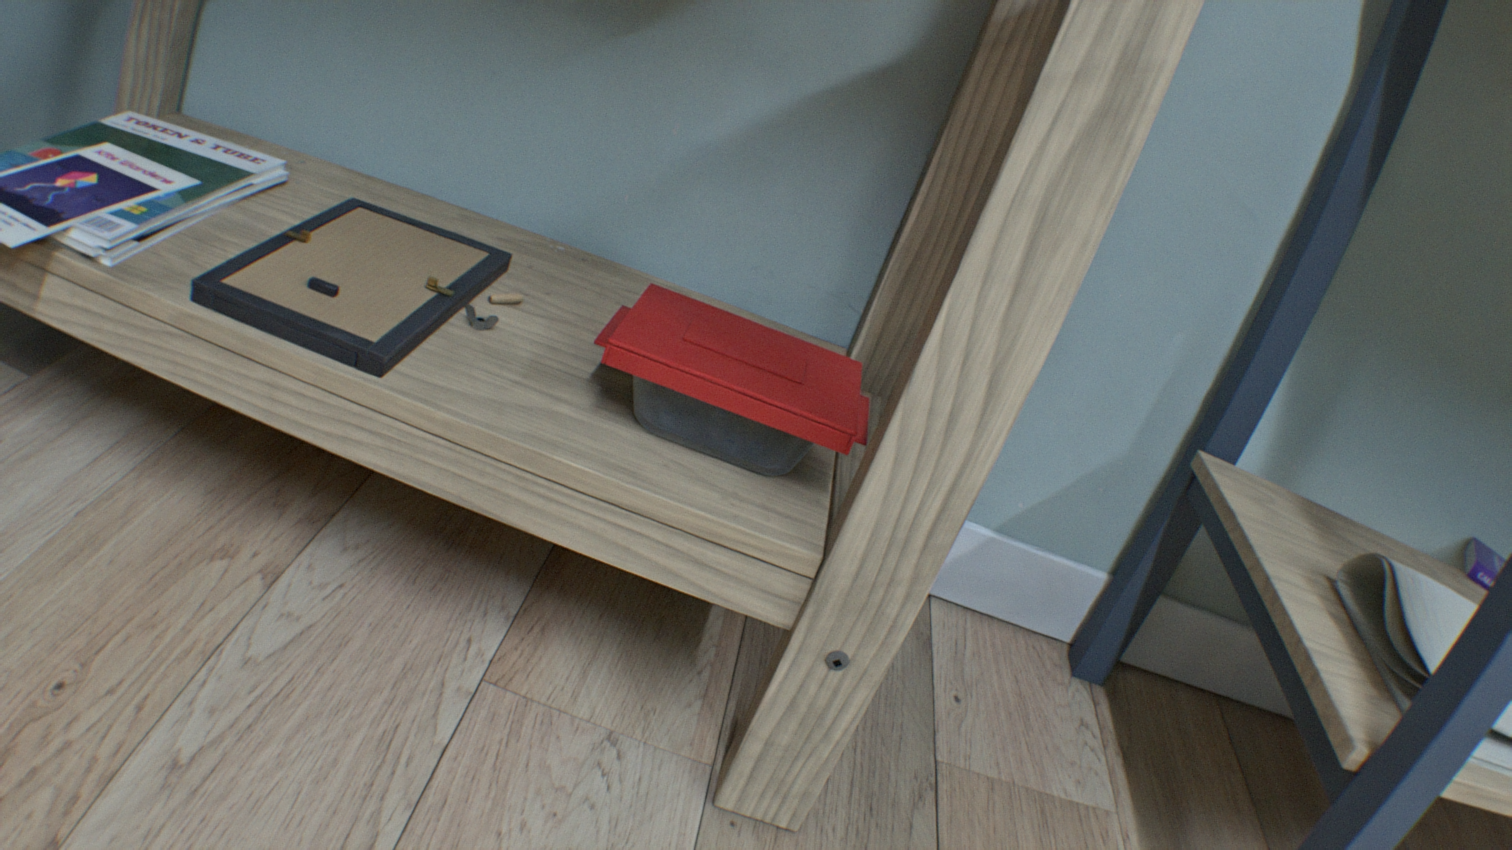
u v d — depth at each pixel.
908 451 0.620
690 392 0.678
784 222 0.996
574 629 0.877
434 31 0.945
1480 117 0.859
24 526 0.690
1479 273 0.927
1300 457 1.037
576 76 0.955
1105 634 1.061
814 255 1.007
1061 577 1.110
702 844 0.717
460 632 0.819
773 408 0.677
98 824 0.514
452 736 0.719
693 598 0.980
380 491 0.940
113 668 0.624
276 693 0.680
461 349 0.736
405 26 0.945
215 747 0.613
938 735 0.923
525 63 0.953
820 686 0.697
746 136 0.965
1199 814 0.937
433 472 0.673
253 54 0.965
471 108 0.976
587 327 0.848
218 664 0.677
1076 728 1.004
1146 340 1.006
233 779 0.598
